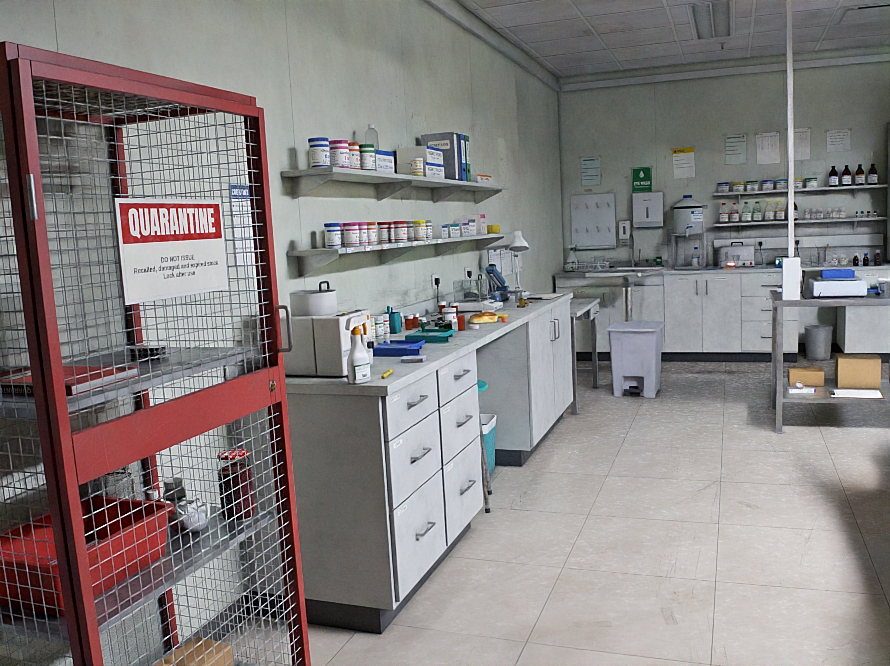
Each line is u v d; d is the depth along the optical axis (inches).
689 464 172.84
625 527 139.64
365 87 150.99
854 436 185.91
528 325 172.79
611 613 109.11
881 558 120.14
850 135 283.30
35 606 65.06
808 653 95.48
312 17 131.65
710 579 117.42
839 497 147.19
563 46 261.06
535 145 281.55
